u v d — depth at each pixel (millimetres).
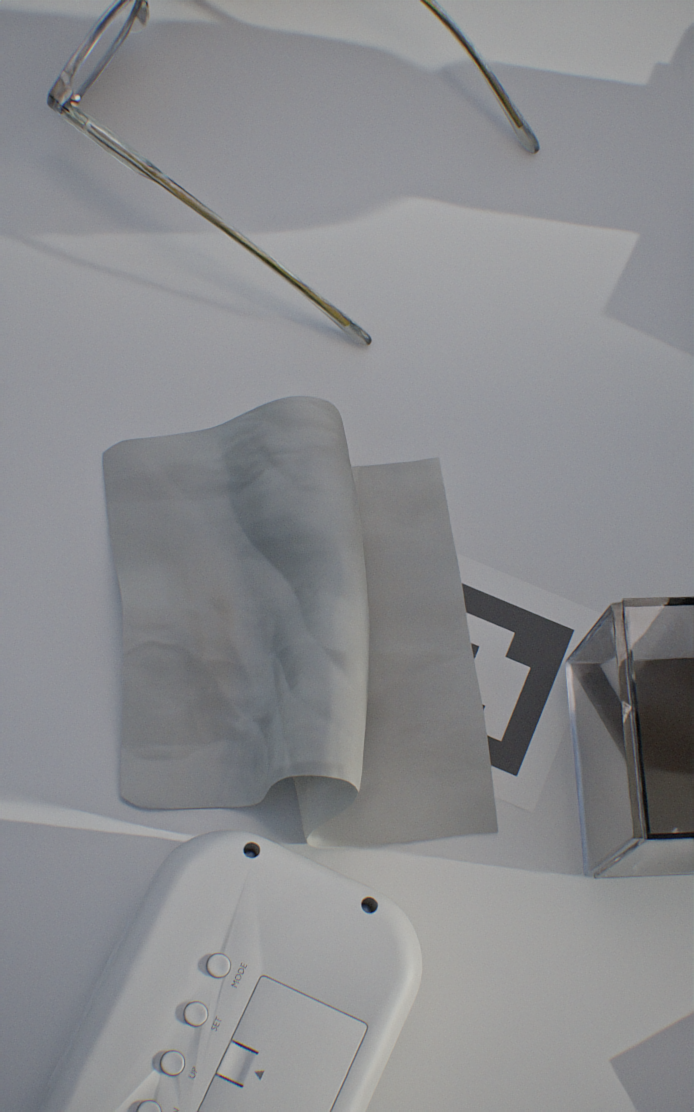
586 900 736
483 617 761
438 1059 716
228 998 670
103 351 776
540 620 763
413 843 736
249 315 785
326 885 683
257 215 797
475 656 757
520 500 775
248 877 681
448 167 810
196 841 686
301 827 734
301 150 806
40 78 804
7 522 754
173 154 800
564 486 778
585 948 732
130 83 807
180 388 775
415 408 781
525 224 806
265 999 671
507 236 804
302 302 789
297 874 683
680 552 775
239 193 799
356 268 795
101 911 719
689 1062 724
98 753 734
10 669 740
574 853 741
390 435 777
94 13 814
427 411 781
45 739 734
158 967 670
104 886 722
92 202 792
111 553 755
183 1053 664
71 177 794
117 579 752
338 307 790
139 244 789
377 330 788
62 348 775
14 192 790
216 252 791
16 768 730
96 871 723
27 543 753
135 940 674
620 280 804
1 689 737
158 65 810
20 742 733
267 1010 670
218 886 679
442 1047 718
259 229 795
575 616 765
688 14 839
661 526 778
